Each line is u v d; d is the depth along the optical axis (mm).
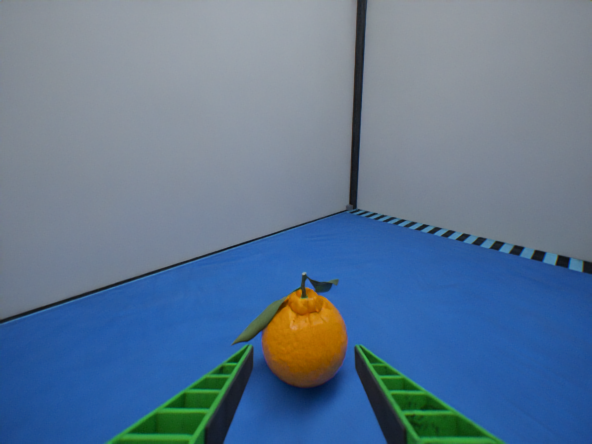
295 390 224
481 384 222
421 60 550
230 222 541
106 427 201
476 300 335
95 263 397
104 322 326
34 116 315
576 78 382
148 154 407
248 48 470
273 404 213
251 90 495
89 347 285
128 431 72
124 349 280
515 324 289
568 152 408
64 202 354
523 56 421
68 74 325
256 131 526
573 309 309
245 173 534
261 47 486
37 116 316
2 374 255
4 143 304
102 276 408
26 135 314
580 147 396
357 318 311
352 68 667
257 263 469
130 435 70
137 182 407
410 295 352
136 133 389
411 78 577
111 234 402
